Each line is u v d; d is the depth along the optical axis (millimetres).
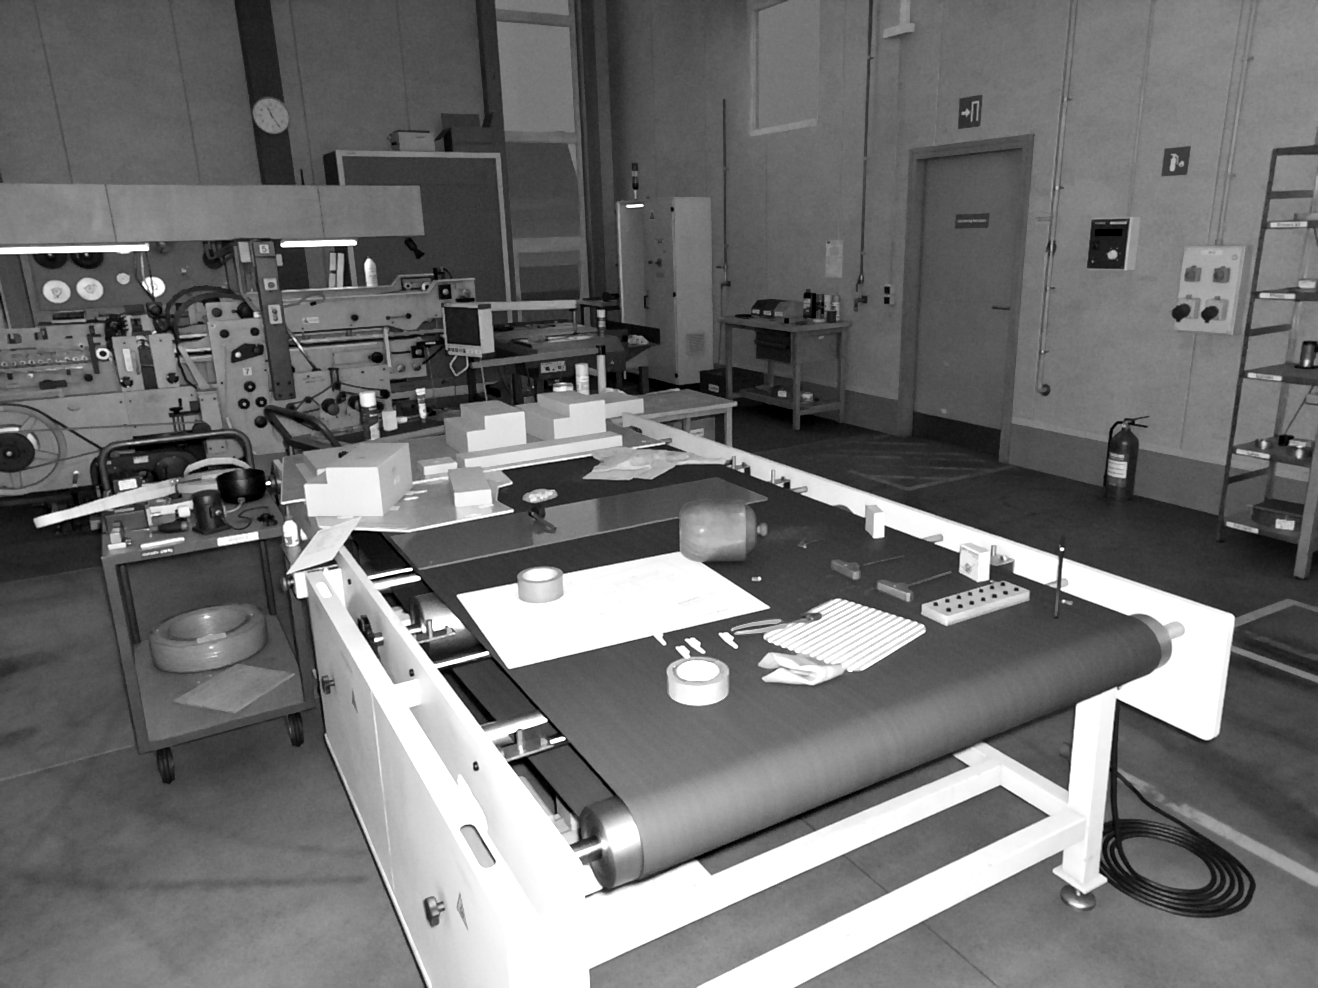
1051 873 2446
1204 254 4986
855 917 1949
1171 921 2280
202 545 2776
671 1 9147
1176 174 5134
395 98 9405
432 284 6974
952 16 6266
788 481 3166
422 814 1575
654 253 9299
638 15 9719
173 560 4993
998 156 6212
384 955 2237
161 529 2840
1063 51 5608
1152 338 5391
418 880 1698
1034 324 6063
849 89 7201
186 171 8657
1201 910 2304
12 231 6499
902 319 7061
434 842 1522
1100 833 2286
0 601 4509
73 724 3349
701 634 1916
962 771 2444
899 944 2221
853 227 7392
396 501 2887
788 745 1508
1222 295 4939
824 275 7784
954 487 5894
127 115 8352
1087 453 5872
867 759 1539
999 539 2426
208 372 7343
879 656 1789
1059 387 5974
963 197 6512
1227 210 4938
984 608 1972
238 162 8846
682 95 9231
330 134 9182
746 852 2550
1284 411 4840
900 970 2147
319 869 2542
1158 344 5366
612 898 2004
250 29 8412
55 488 5772
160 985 2181
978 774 2430
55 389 5618
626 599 2104
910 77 6656
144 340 6450
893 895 2009
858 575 2178
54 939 2338
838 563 2227
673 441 3847
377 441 3921
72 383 6006
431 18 9415
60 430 5567
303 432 6412
